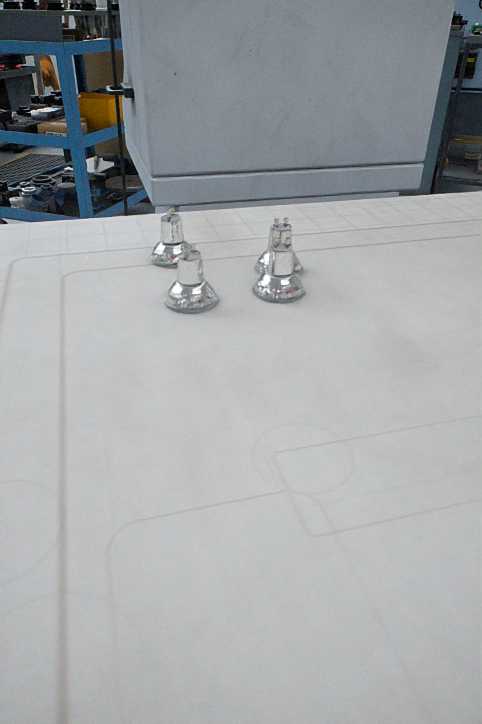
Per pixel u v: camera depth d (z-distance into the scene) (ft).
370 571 1.009
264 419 1.375
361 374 1.552
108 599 0.952
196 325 1.774
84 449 1.272
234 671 0.853
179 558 1.025
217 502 1.143
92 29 7.018
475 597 0.968
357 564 1.021
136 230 2.511
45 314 1.819
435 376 1.550
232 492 1.167
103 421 1.358
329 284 2.055
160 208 4.528
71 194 8.725
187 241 2.405
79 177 7.188
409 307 1.908
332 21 3.303
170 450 1.274
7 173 13.065
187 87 3.283
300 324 1.792
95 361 1.585
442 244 2.428
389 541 1.066
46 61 18.170
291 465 1.239
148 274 2.103
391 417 1.391
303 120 3.577
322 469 1.230
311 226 2.598
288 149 3.655
